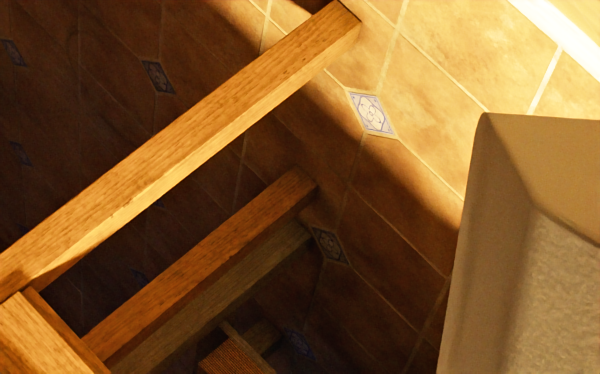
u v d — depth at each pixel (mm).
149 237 3379
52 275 1959
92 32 2923
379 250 2556
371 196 2461
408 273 2526
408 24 2074
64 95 3247
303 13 2271
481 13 1930
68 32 3016
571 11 280
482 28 1948
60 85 3229
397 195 2392
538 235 106
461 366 132
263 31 2402
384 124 2289
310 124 2470
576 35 283
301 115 2475
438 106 2142
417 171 2299
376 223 2505
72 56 3080
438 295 2492
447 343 140
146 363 2571
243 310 3211
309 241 2734
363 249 2600
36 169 3709
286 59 2113
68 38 3035
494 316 119
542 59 1890
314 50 2125
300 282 2891
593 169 115
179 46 2666
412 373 2756
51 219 1959
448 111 2130
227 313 2669
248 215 2539
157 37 2712
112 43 2882
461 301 134
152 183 2000
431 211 2340
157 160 2016
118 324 2422
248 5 2385
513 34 1905
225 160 2811
